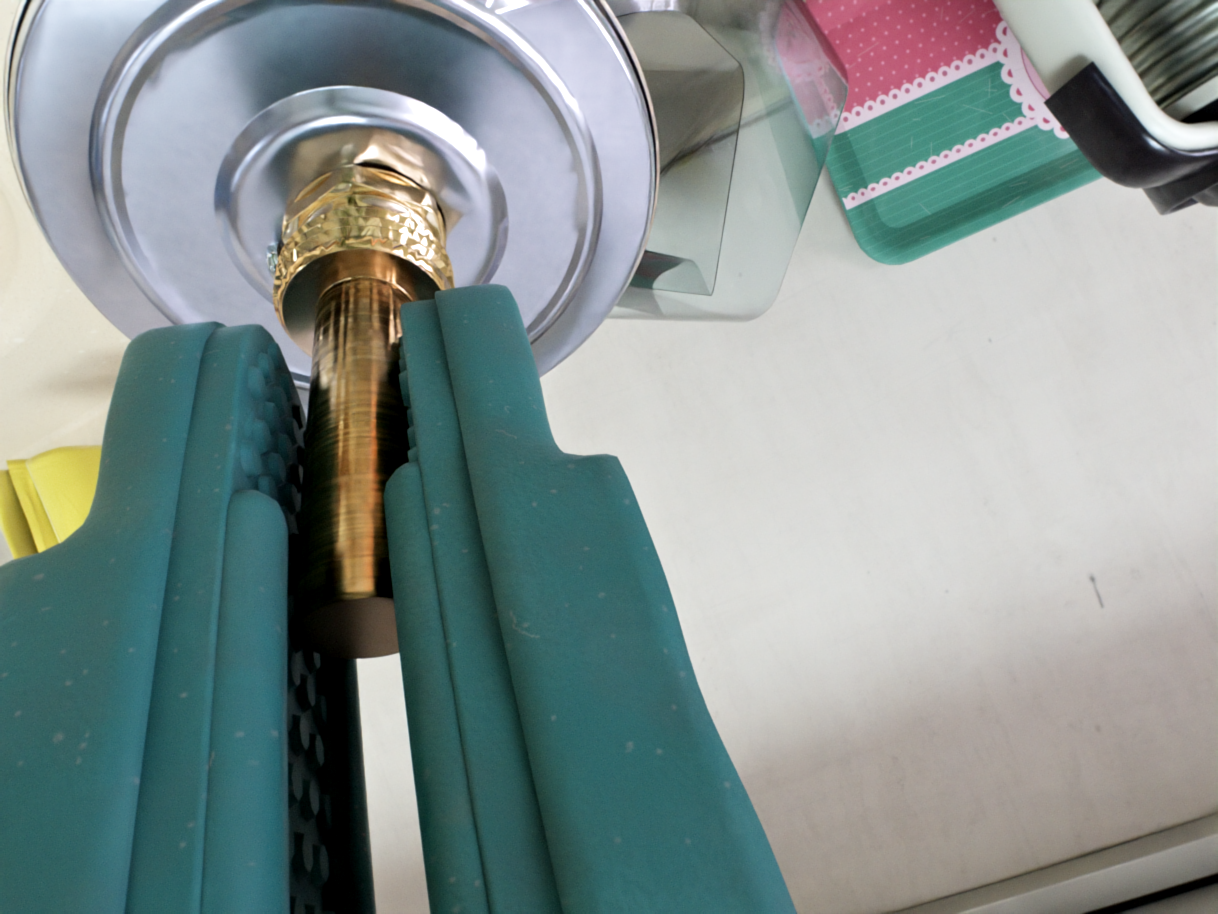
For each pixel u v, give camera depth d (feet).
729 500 1.599
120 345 1.596
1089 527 1.442
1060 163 1.421
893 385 1.524
